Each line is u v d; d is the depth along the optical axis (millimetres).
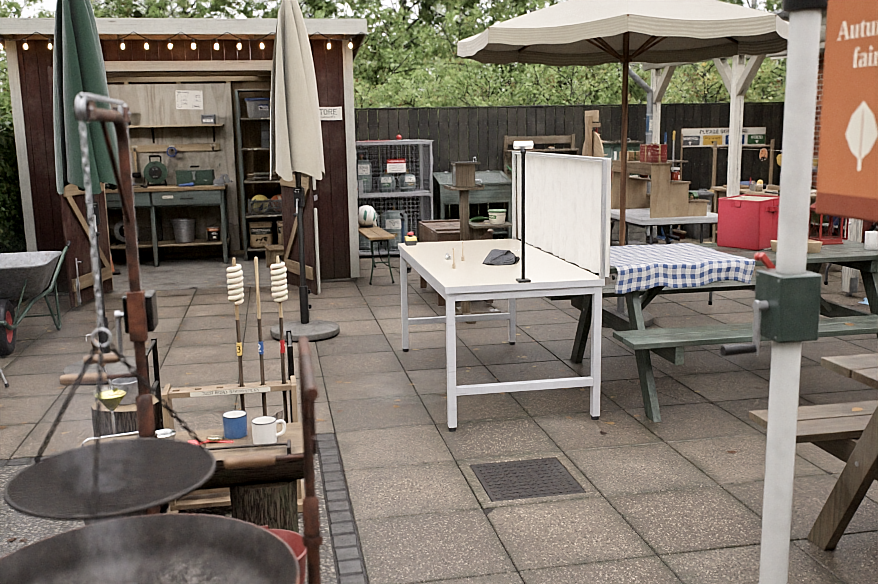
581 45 7097
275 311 7138
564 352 5667
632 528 3187
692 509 3322
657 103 10722
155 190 9452
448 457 3896
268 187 10328
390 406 4629
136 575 2091
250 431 3027
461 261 4855
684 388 4848
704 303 7128
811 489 3483
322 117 8164
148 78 8996
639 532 3143
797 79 2078
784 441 2236
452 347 4151
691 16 5132
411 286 8171
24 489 1696
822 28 7838
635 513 3297
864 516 3236
